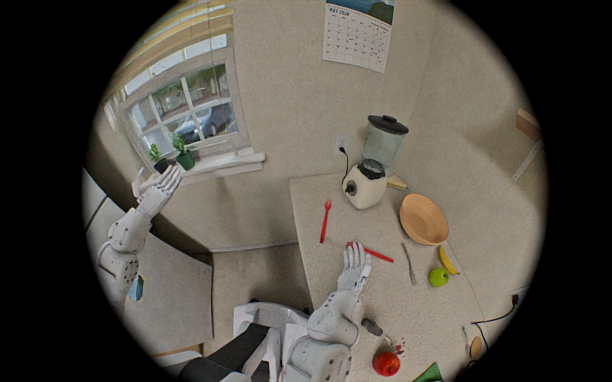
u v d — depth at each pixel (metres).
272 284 1.003
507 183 0.151
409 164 0.637
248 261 1.130
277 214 0.895
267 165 0.588
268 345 0.317
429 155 0.494
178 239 0.831
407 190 0.655
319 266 0.381
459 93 0.244
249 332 0.343
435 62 0.267
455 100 0.275
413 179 0.627
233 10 0.109
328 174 0.711
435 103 0.372
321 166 0.678
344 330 0.151
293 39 0.241
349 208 0.553
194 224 0.743
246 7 0.115
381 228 0.484
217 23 0.124
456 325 0.157
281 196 0.770
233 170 0.535
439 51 0.216
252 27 0.177
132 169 0.285
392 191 0.642
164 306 0.291
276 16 0.167
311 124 0.496
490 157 0.206
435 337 0.159
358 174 0.492
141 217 0.146
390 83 0.401
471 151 0.280
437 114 0.385
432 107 0.396
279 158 0.579
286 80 0.345
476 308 0.162
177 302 0.404
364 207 0.529
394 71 0.358
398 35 0.230
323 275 0.360
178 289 0.469
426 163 0.522
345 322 0.165
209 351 0.403
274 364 0.283
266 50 0.250
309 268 0.375
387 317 0.253
